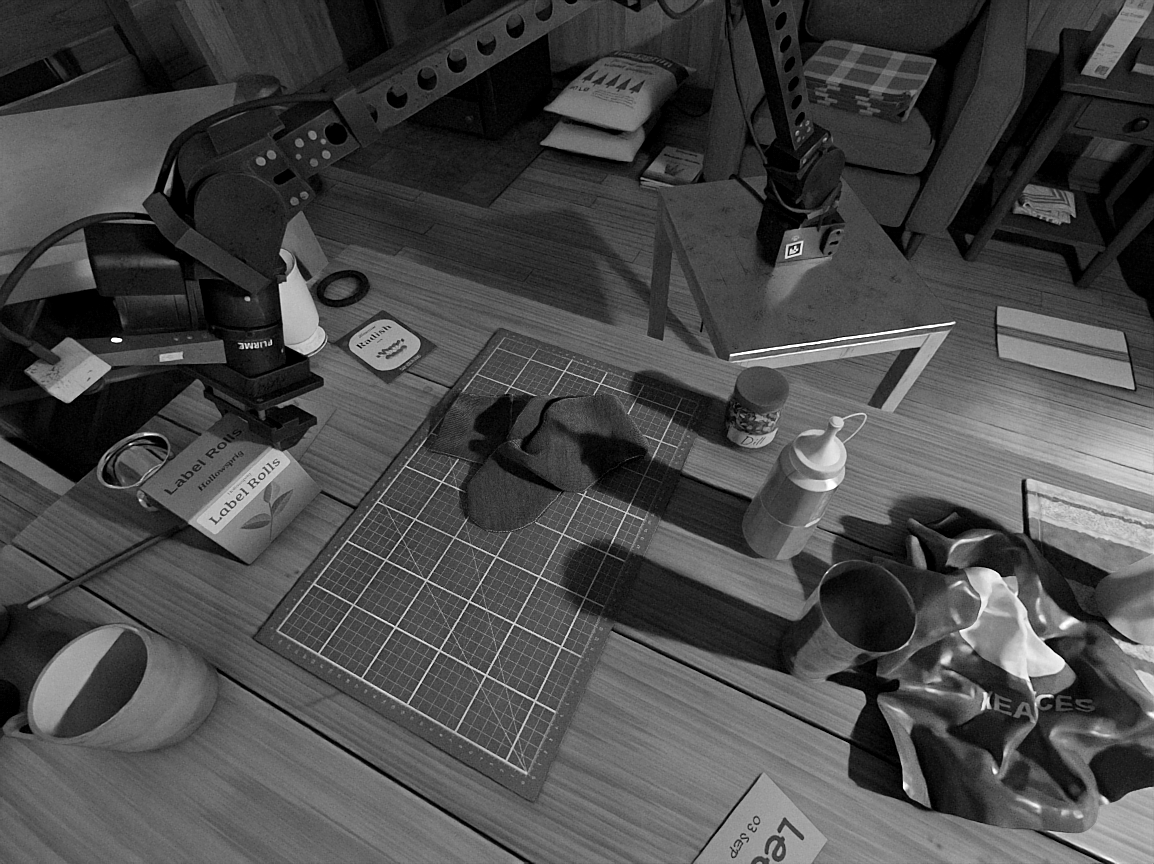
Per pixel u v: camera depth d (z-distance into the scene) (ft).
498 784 1.456
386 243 6.765
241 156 1.226
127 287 1.289
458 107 7.768
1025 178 5.483
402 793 1.450
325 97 1.273
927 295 2.695
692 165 7.391
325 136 1.339
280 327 1.582
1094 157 7.063
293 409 1.675
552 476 1.860
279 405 2.199
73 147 2.677
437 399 2.212
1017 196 5.632
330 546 1.846
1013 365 5.429
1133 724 1.359
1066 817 1.276
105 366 1.279
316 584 1.771
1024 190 6.066
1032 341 5.572
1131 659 1.589
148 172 2.531
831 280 2.773
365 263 2.719
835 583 1.414
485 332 2.426
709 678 1.595
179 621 1.721
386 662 1.629
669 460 2.012
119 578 1.806
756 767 1.466
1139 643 1.612
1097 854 1.347
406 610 1.717
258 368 1.578
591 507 1.909
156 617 1.730
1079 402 5.153
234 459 1.669
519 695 1.570
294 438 1.690
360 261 2.729
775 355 2.568
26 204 2.401
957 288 6.085
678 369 2.276
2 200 2.423
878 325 2.585
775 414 1.927
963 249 6.468
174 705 1.419
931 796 1.404
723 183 3.291
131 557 1.848
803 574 1.766
